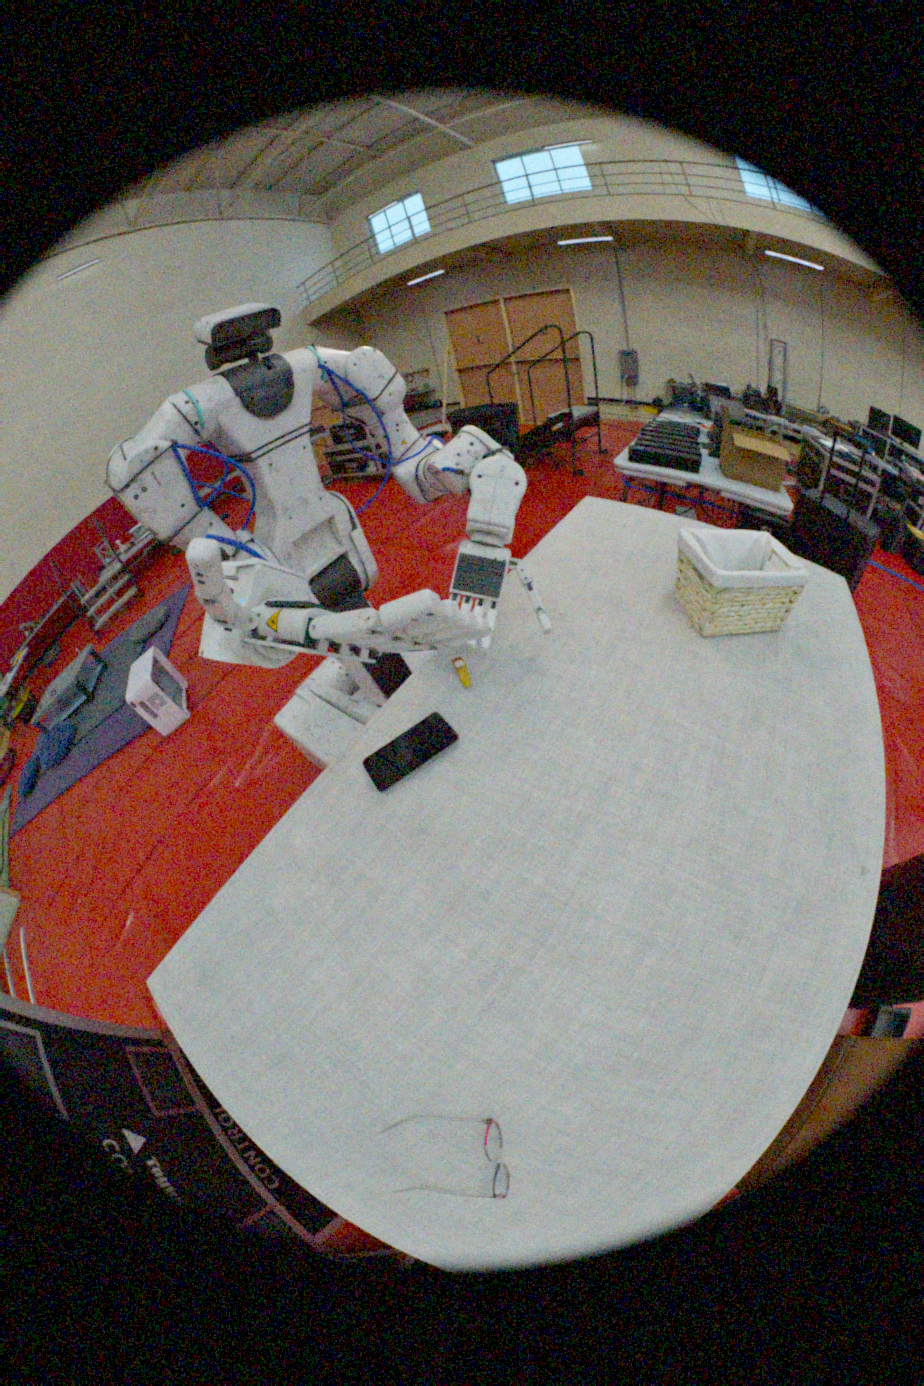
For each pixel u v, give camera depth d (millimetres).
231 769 1470
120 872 1134
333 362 442
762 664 471
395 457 688
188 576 3637
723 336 3691
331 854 429
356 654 795
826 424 2042
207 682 1975
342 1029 267
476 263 5011
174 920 973
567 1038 231
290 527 561
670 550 726
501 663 594
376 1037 259
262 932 359
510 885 366
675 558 702
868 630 1148
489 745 498
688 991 227
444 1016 273
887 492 1963
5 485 2504
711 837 337
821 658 439
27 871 1106
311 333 7137
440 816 442
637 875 337
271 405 399
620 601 639
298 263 5084
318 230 4483
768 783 351
